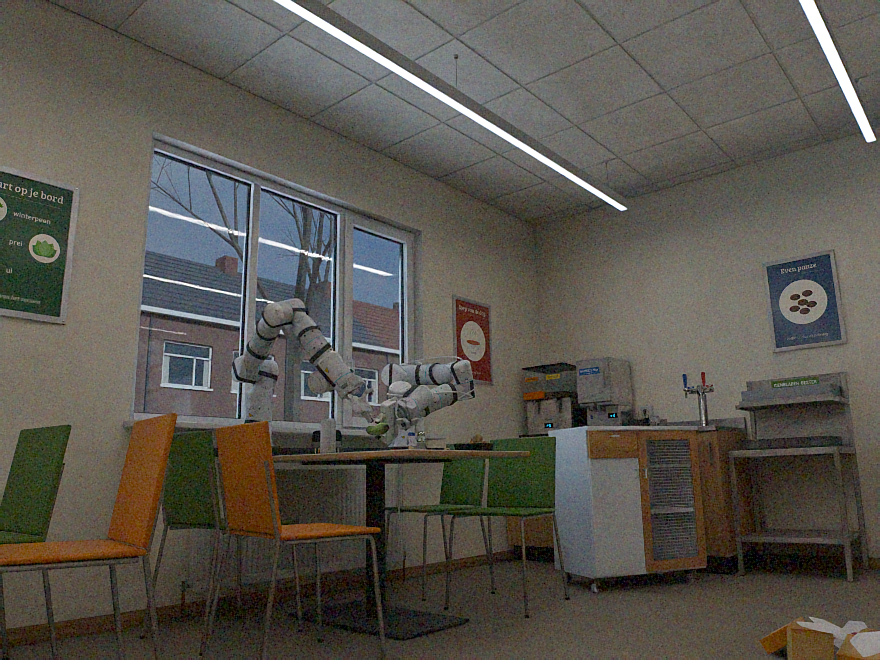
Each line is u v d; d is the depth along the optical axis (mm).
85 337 2929
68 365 2856
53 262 2860
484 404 5069
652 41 3410
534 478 3540
